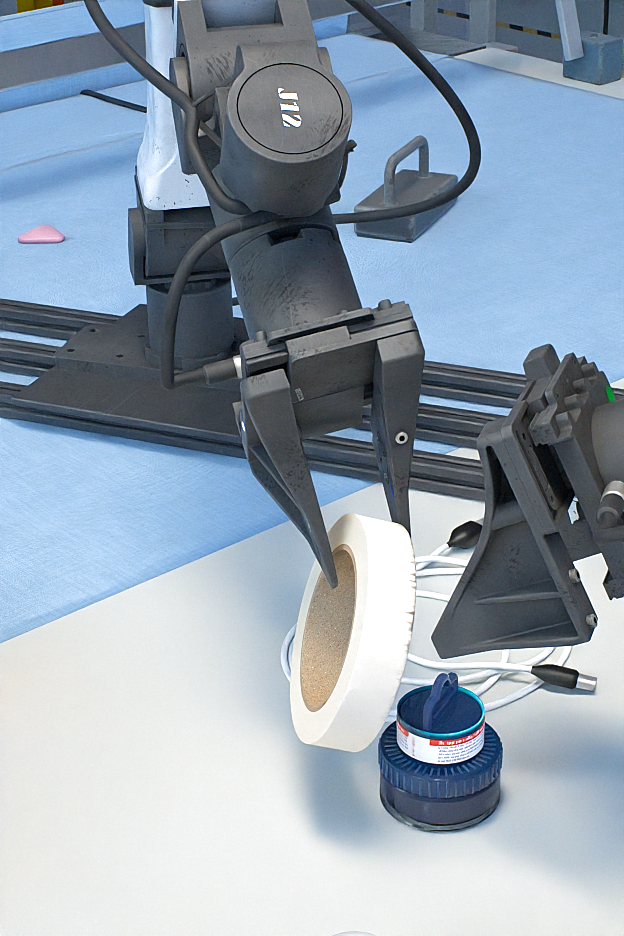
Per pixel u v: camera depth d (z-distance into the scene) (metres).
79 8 2.167
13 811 0.917
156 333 1.315
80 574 1.129
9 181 1.849
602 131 1.958
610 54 2.118
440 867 0.870
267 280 0.861
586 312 1.496
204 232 1.251
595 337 1.448
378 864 0.873
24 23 2.115
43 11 2.145
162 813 0.912
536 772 0.935
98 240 1.683
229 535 1.169
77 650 1.051
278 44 0.830
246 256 0.871
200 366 1.312
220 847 0.887
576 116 2.013
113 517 1.195
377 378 0.847
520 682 1.010
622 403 0.778
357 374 0.854
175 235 1.248
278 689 1.010
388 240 1.664
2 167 1.890
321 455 1.236
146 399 1.295
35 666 1.037
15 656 1.047
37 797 0.927
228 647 1.050
